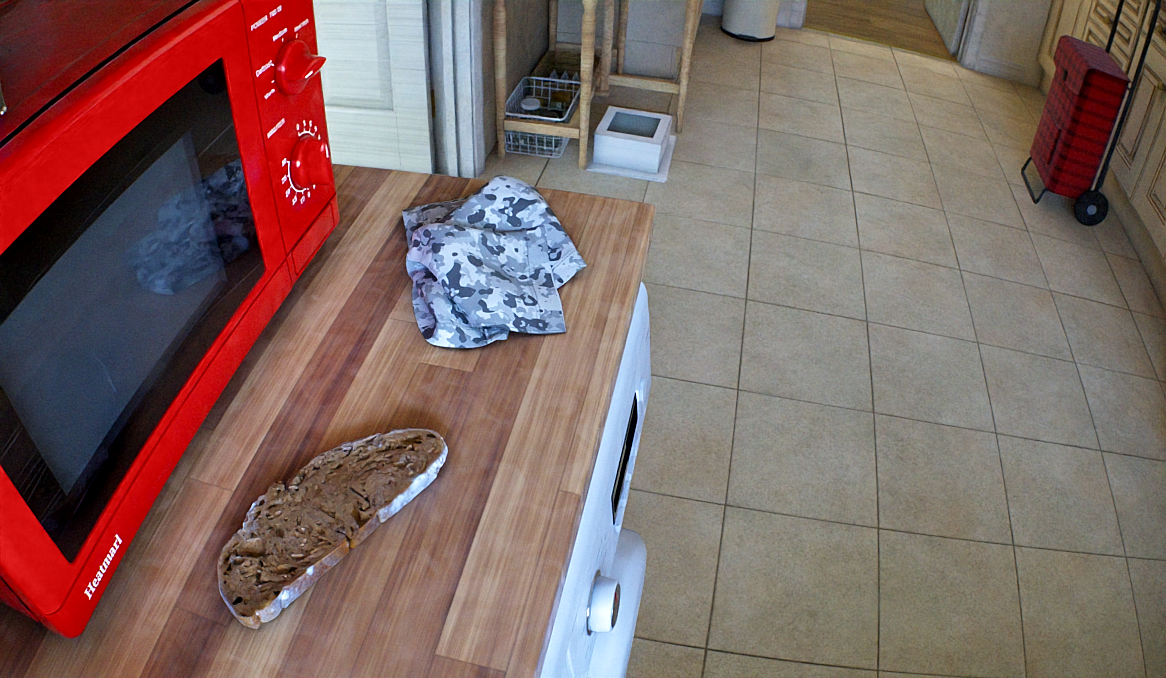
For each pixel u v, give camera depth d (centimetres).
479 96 230.7
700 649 138.1
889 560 152.6
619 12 282.4
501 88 238.3
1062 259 236.4
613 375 59.7
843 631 140.8
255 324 56.6
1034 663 133.4
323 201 64.4
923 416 182.1
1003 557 152.5
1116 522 158.4
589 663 63.0
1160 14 213.0
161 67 39.0
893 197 253.9
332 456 50.3
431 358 59.2
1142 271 236.6
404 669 41.4
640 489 164.5
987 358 198.3
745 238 230.3
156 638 40.6
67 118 32.8
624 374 69.4
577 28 300.4
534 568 46.8
